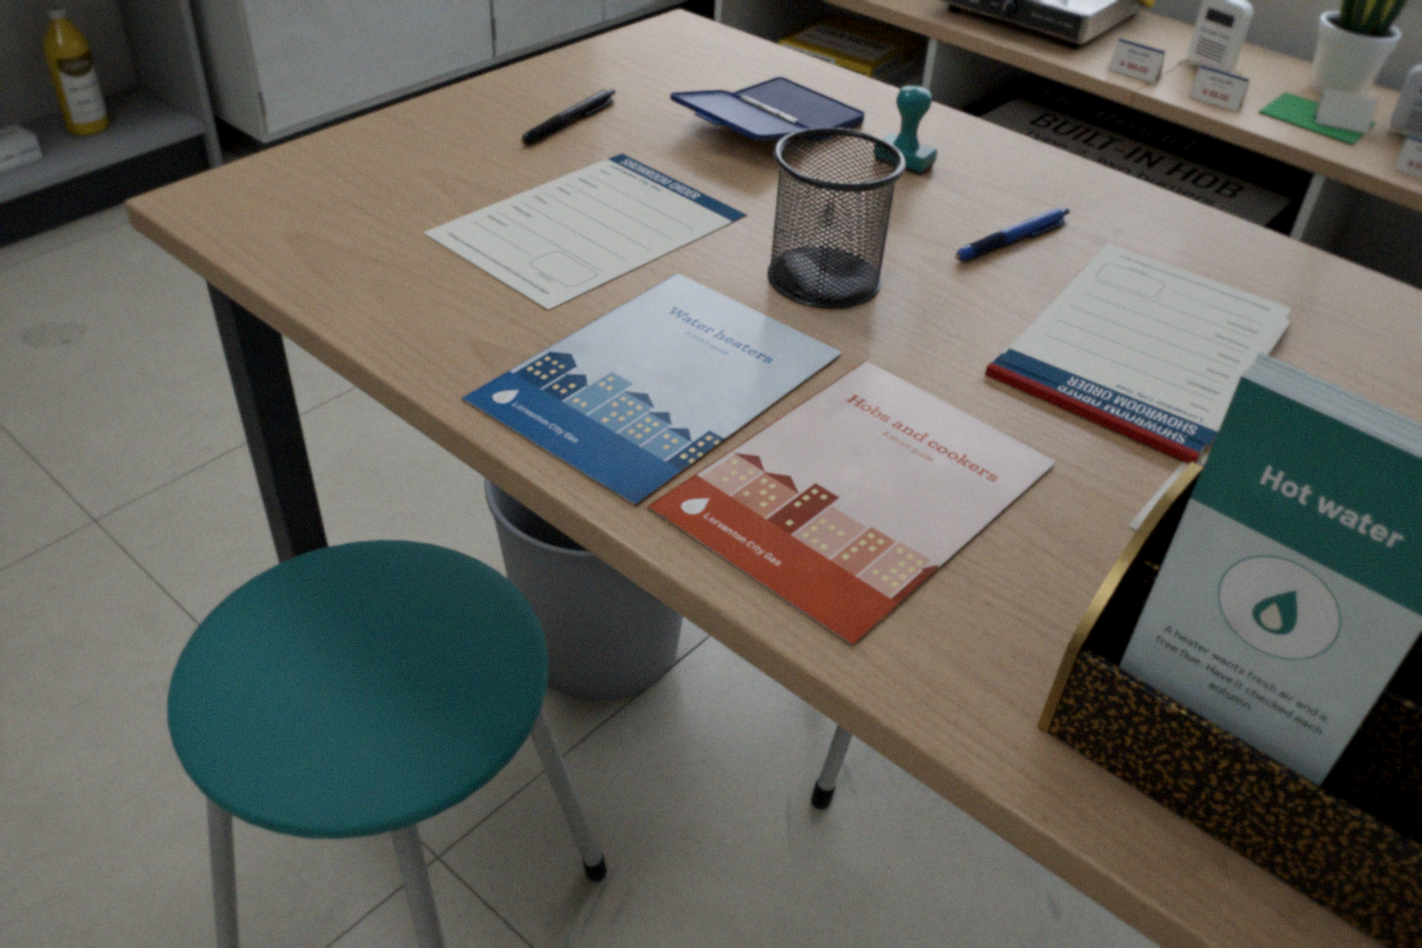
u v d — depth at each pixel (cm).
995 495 70.2
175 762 140.2
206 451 183.9
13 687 147.1
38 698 146.0
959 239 94.2
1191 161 233.7
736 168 101.6
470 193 95.8
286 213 91.9
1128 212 99.6
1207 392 78.4
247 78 236.1
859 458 72.1
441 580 104.1
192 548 167.7
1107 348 81.9
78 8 242.5
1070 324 84.0
